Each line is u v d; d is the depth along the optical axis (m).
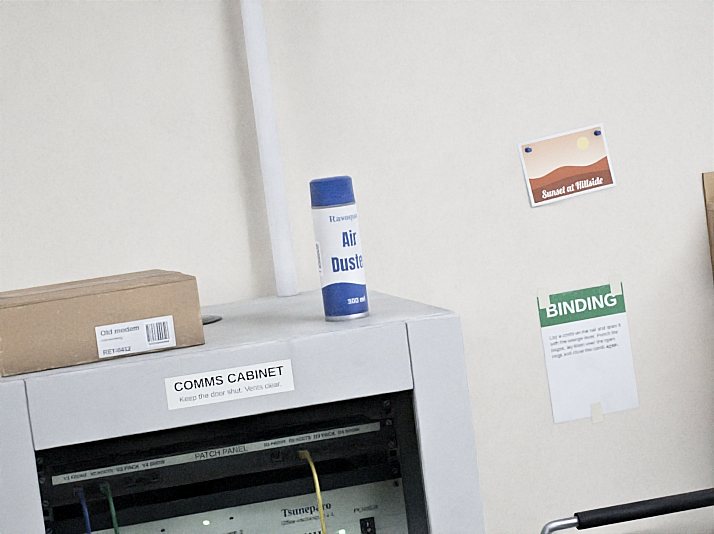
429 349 2.474
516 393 3.105
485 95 3.062
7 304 2.381
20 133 2.879
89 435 2.368
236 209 2.970
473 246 3.072
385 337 2.458
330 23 2.991
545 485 3.128
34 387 2.347
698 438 3.192
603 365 3.140
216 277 2.968
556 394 3.122
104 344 2.422
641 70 3.128
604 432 3.149
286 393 2.429
